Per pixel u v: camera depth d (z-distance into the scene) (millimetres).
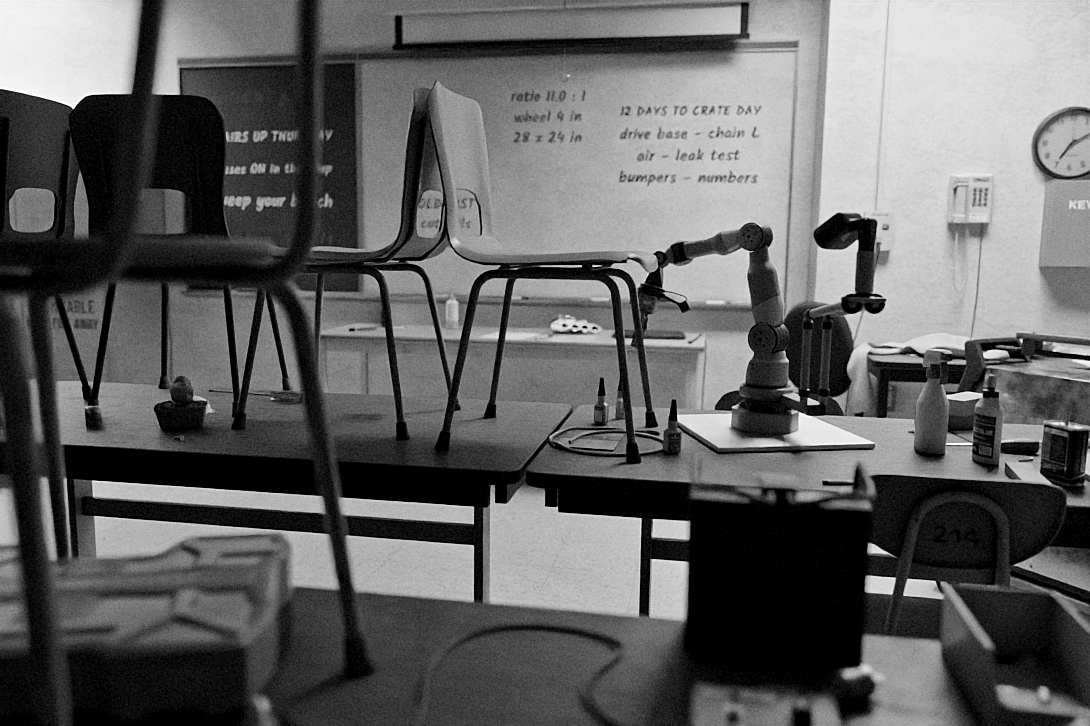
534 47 4337
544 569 3171
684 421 2078
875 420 2186
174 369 4961
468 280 4561
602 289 4437
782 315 1960
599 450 1825
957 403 2053
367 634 953
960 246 3835
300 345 820
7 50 4897
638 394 4487
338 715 789
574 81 4330
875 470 1690
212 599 772
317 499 4001
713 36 4072
